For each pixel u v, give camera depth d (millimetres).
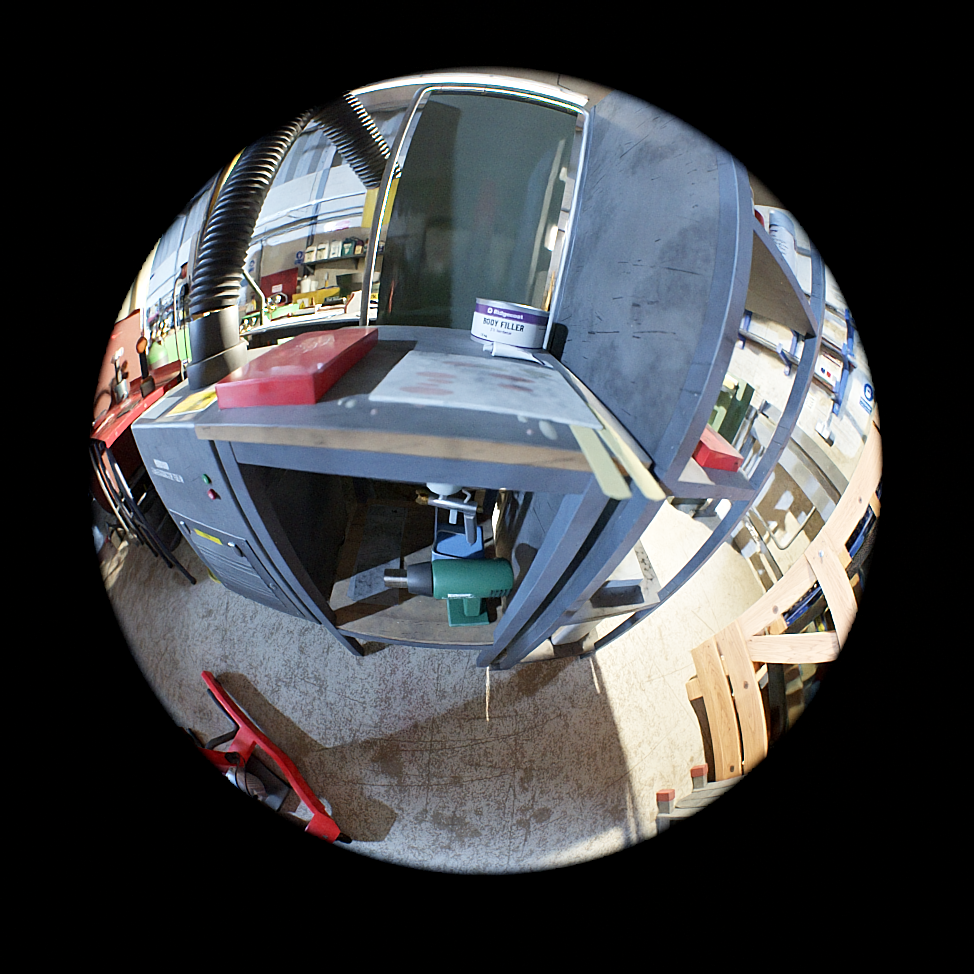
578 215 380
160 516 504
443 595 460
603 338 368
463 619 585
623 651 808
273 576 457
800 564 315
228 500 308
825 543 218
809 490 595
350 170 1481
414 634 541
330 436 187
